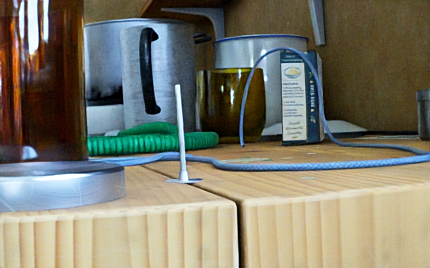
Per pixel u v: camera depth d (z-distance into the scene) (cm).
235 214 17.4
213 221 17.2
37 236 16.0
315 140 55.9
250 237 17.5
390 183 19.6
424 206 19.0
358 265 18.4
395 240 18.7
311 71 55.8
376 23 84.7
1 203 16.4
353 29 91.6
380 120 85.3
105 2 173.8
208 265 17.2
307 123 55.9
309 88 55.9
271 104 88.5
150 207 16.9
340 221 18.2
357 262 18.4
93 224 16.4
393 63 81.0
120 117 98.5
